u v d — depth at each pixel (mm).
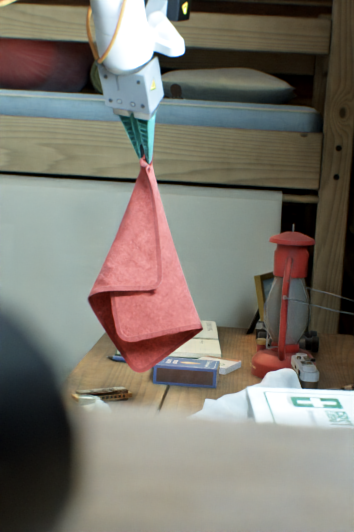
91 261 3577
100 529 207
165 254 1552
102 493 227
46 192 3587
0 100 2544
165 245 1552
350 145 2450
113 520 212
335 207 2482
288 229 3528
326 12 3395
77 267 3584
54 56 2654
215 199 3561
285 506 226
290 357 1928
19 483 153
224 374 1961
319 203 2486
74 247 3609
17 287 3667
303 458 260
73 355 3666
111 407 296
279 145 2470
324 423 292
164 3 1439
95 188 2534
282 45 2427
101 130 2488
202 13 2425
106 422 281
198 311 3614
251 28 2424
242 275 3570
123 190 2532
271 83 2692
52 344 3687
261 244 3570
